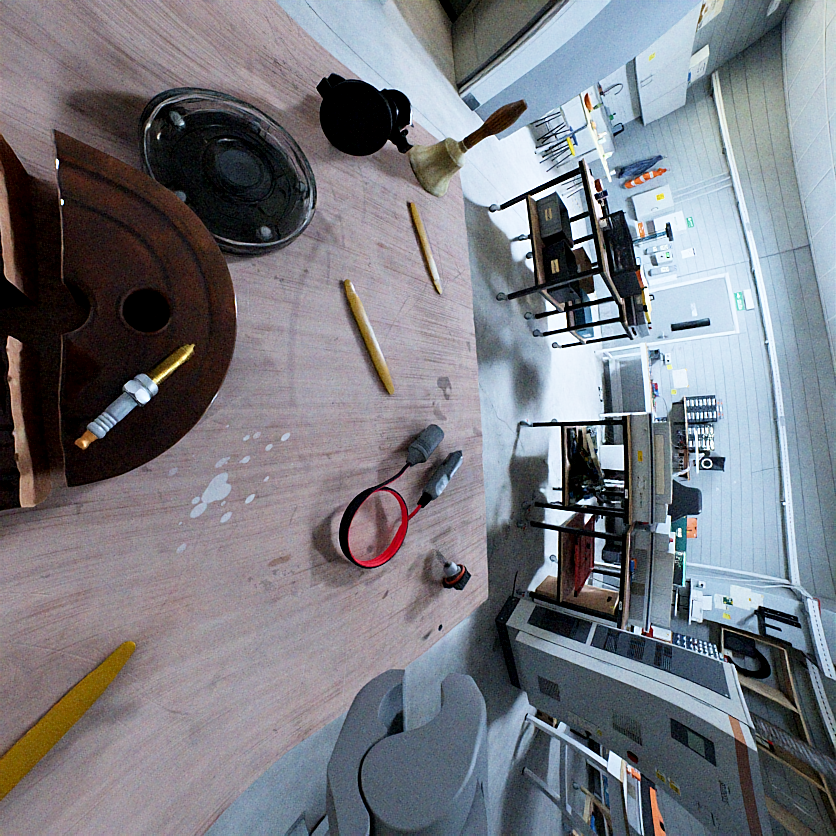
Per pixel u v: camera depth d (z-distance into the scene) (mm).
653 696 1201
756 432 3509
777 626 2962
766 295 3479
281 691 208
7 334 122
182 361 150
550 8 1727
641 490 1769
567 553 2075
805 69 3164
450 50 2196
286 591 225
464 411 421
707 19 3302
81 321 144
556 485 2933
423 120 1784
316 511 252
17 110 130
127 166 133
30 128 131
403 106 301
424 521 348
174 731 154
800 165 3234
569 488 2135
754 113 3608
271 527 223
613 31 1692
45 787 124
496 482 2061
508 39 1806
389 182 345
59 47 142
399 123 312
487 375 2067
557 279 1902
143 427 143
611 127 4603
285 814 852
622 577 1686
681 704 1130
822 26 3015
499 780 1938
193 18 188
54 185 135
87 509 141
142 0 168
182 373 159
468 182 2128
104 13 155
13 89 130
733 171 3667
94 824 133
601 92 3968
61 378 115
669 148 4340
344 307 288
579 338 2682
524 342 2573
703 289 4060
